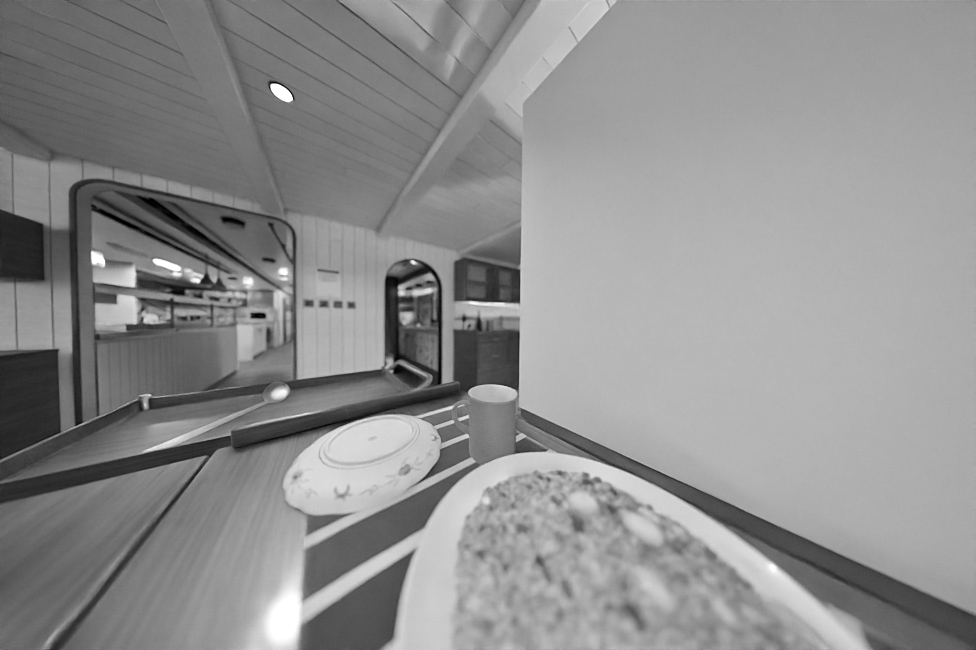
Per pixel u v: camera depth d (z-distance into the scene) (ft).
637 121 1.269
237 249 10.037
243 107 2.995
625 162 1.323
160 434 1.544
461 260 9.306
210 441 1.317
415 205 5.571
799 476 0.823
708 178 1.030
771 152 0.879
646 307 1.238
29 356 3.712
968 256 0.595
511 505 0.645
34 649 0.415
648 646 0.341
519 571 0.465
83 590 0.513
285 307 29.221
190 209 6.291
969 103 0.590
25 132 3.623
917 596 0.650
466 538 0.600
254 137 3.498
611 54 1.382
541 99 1.842
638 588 0.412
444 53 2.526
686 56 1.089
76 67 2.664
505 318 11.968
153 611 0.481
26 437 3.651
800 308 0.825
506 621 0.405
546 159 1.804
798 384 0.828
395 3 2.133
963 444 0.597
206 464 0.978
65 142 3.843
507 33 2.298
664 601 0.388
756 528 0.918
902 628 0.452
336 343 7.048
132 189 4.637
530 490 0.689
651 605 0.390
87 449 1.349
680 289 1.116
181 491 0.836
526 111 1.982
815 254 0.798
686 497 1.106
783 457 0.854
